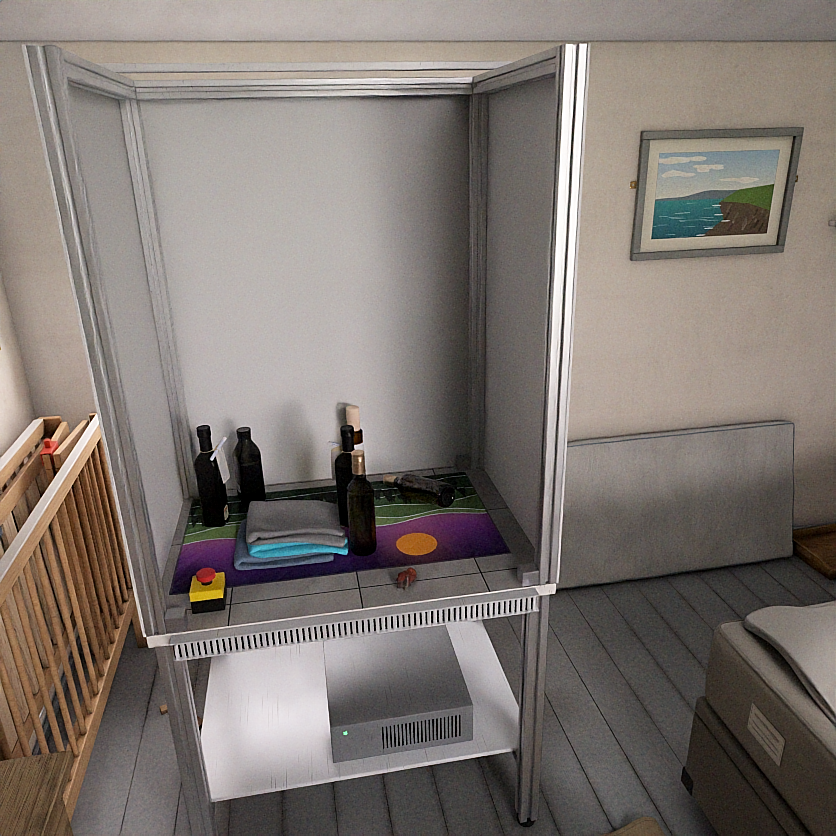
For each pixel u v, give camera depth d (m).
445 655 1.968
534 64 1.338
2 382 2.115
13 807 0.975
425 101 1.768
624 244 2.543
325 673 1.914
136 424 1.511
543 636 1.632
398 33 2.133
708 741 1.754
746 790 1.613
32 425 2.136
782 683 1.507
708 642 2.517
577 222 1.284
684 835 1.824
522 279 1.617
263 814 1.911
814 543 3.091
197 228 1.778
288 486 2.049
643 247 2.554
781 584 2.831
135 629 2.528
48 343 2.283
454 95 1.768
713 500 2.873
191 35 2.040
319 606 1.512
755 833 1.594
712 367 2.799
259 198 1.779
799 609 1.675
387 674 1.903
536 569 1.560
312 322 1.917
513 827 1.857
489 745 1.818
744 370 2.833
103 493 2.167
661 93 2.375
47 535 1.657
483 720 1.897
